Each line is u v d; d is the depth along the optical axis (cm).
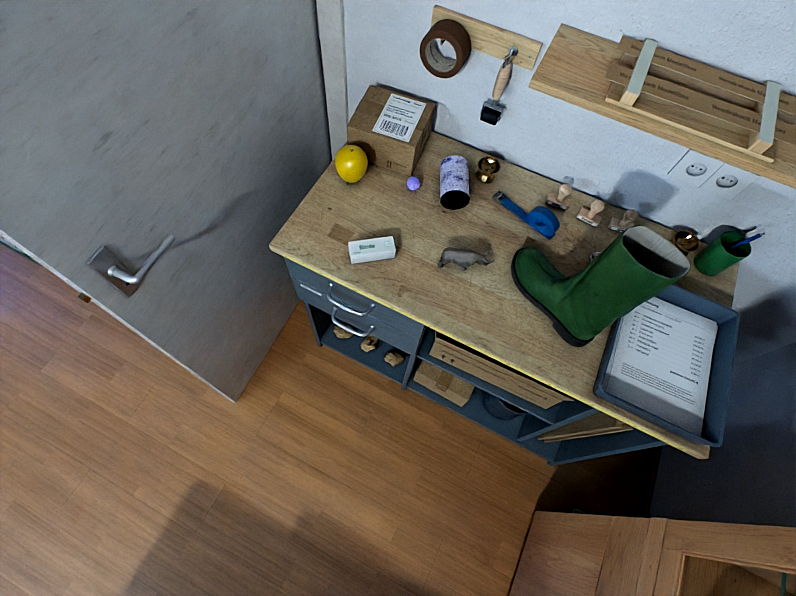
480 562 154.4
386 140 110.3
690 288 108.2
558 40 86.1
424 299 102.9
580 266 109.3
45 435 165.0
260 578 148.9
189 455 164.6
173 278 103.4
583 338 95.5
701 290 108.1
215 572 149.0
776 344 134.5
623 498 166.1
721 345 99.4
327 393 177.4
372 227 111.0
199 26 80.0
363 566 152.0
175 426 168.8
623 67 78.5
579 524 120.7
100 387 173.7
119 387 174.1
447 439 172.1
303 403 175.2
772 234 105.3
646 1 79.4
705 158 96.8
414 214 113.5
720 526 73.8
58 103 62.3
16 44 54.6
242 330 151.0
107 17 63.8
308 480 163.0
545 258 104.3
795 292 115.7
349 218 111.8
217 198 106.6
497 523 160.1
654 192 110.9
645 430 93.3
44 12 56.1
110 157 73.9
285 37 105.5
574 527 122.7
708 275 109.7
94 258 78.8
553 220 107.9
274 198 133.5
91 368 176.8
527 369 96.8
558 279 98.1
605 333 101.6
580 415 116.6
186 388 175.3
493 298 104.0
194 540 152.7
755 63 79.4
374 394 178.3
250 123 106.6
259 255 139.8
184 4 75.1
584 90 80.0
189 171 93.4
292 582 148.9
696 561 84.7
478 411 169.6
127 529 153.1
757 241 108.7
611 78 77.0
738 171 95.7
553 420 132.1
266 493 160.3
